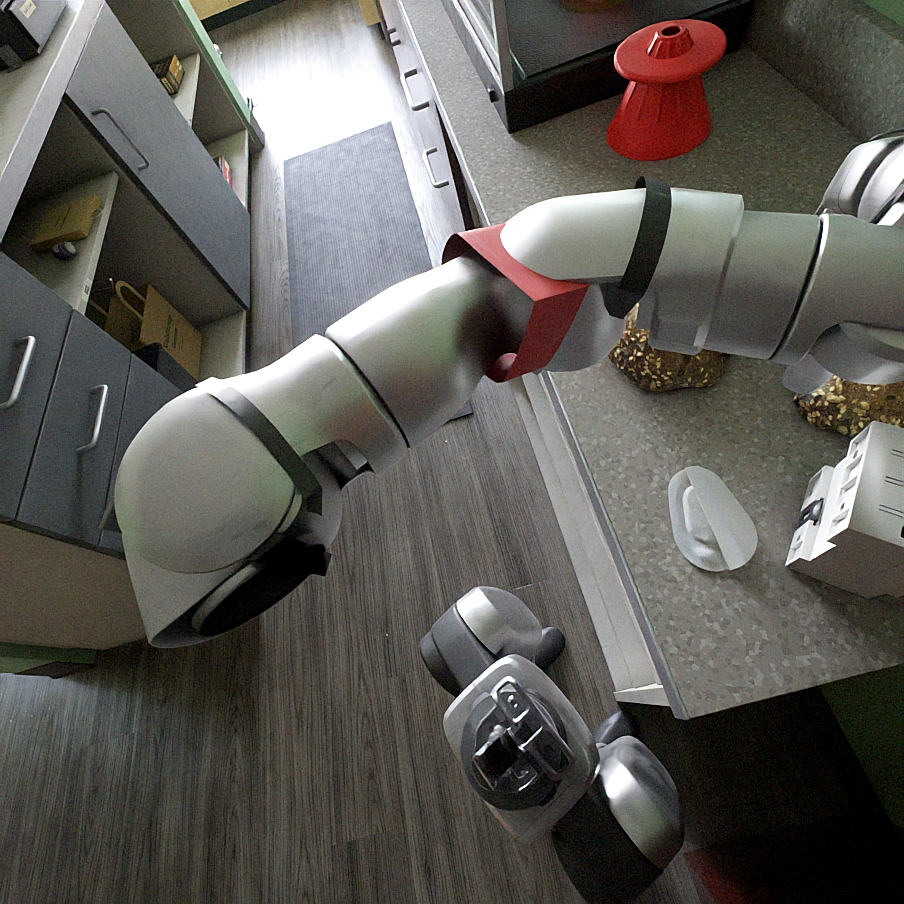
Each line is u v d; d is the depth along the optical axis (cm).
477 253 22.4
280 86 289.3
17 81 115.1
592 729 106.5
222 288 170.9
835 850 77.6
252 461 16.9
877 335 17.3
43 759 130.3
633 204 20.0
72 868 116.3
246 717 123.8
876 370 18.7
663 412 39.4
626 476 37.6
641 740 103.7
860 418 33.4
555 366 24.1
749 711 101.9
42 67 115.8
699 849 93.3
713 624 31.7
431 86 75.3
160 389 118.3
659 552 34.5
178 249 155.2
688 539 34.4
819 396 35.0
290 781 114.8
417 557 133.7
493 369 25.1
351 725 117.5
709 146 52.8
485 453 144.1
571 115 60.9
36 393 85.2
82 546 87.3
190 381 145.8
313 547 19.6
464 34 71.0
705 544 34.0
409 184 215.1
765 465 35.7
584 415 40.9
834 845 79.5
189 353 168.2
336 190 224.5
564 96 59.3
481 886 98.3
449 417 22.1
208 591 16.6
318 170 235.9
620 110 54.1
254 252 216.8
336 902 102.2
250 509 16.5
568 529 116.2
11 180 93.3
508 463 140.9
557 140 59.1
